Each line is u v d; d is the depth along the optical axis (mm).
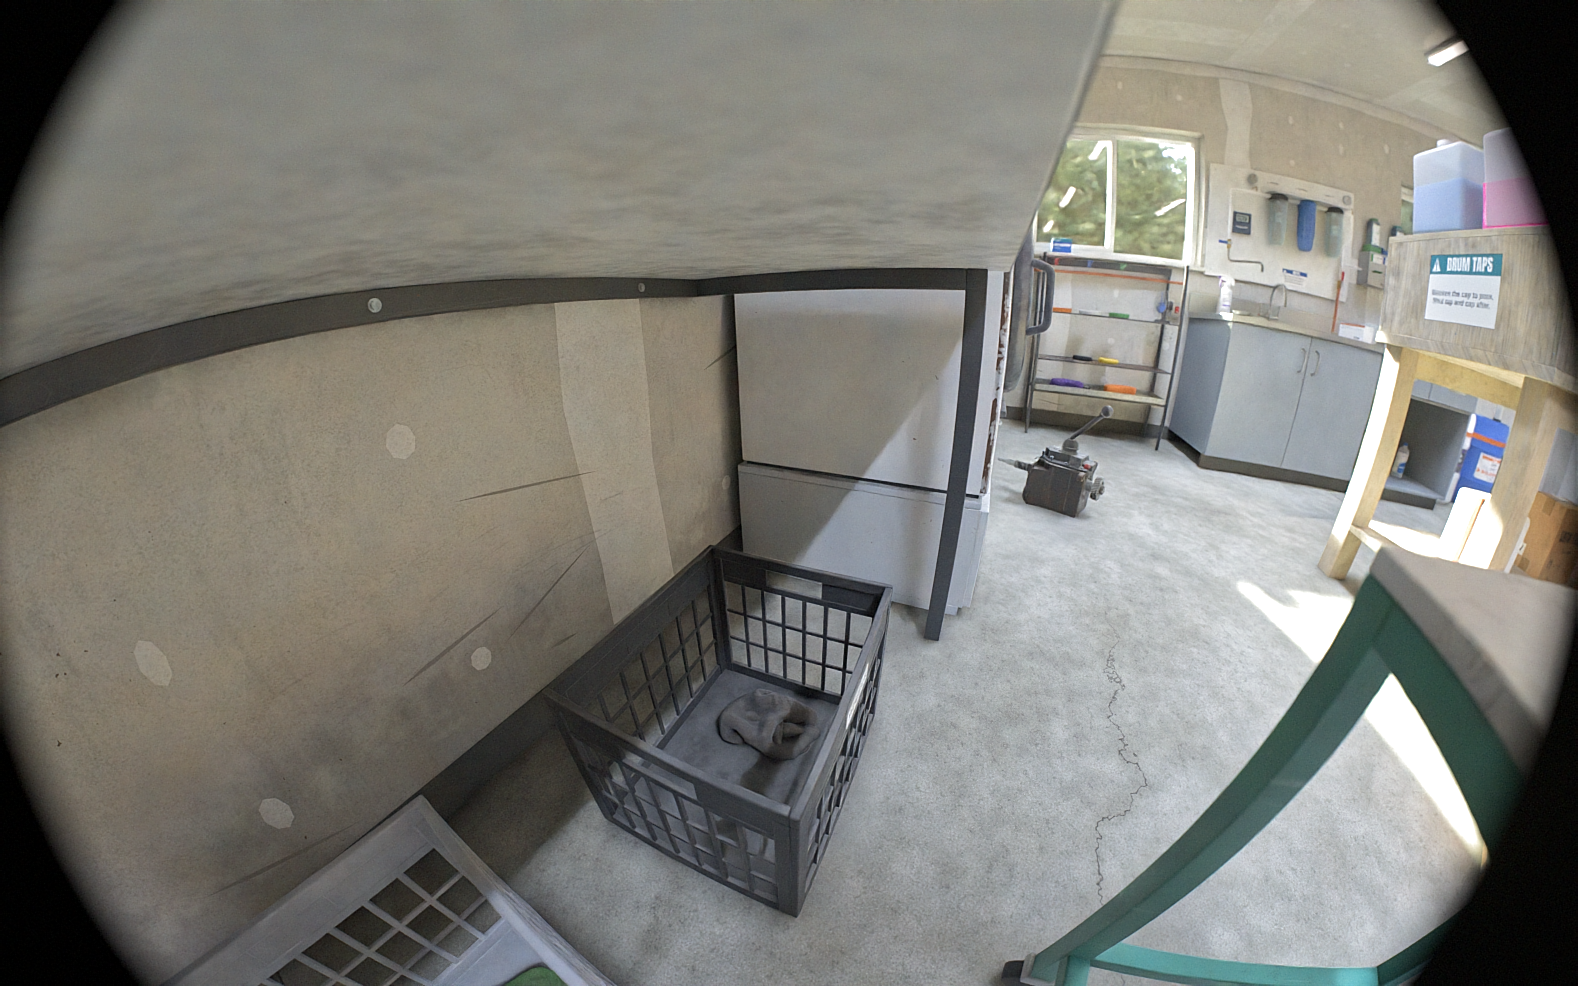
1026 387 2865
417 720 545
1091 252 2451
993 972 376
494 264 426
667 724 823
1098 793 596
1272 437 1727
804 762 727
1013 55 89
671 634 1082
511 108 110
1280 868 349
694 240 432
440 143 121
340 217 161
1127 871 456
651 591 1065
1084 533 1459
